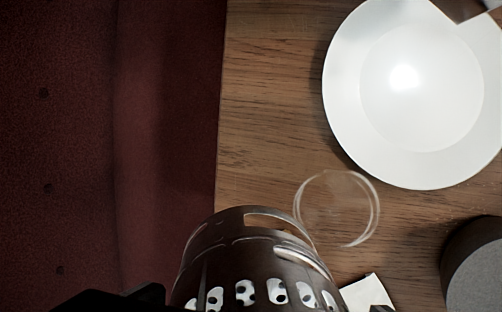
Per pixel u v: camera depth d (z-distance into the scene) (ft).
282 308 0.353
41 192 2.133
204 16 2.274
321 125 1.159
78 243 2.488
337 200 1.181
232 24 1.209
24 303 2.005
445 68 0.963
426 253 1.094
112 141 2.731
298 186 1.223
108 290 2.833
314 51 1.125
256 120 1.238
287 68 1.167
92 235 2.626
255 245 0.499
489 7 0.574
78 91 2.331
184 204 2.580
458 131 0.980
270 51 1.178
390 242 1.136
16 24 1.753
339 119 1.087
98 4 2.329
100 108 2.559
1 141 1.800
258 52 1.193
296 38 1.138
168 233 2.686
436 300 1.101
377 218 1.140
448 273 0.896
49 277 2.222
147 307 0.231
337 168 1.163
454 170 0.981
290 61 1.159
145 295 0.370
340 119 1.087
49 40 2.010
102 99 2.563
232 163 1.299
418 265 1.110
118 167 2.763
